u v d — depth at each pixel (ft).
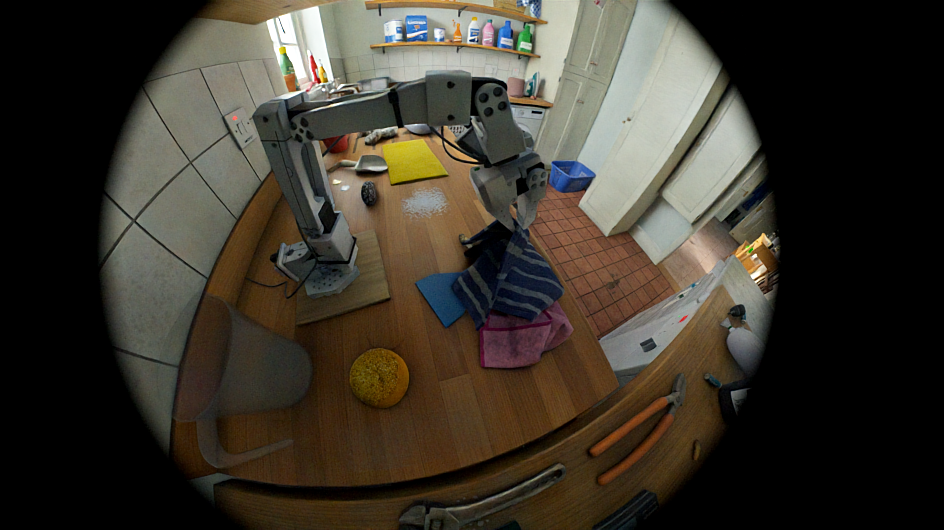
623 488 0.344
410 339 0.821
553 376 0.705
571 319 0.865
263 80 1.148
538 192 0.558
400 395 0.628
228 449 0.411
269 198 1.338
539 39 4.250
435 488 0.467
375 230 1.203
